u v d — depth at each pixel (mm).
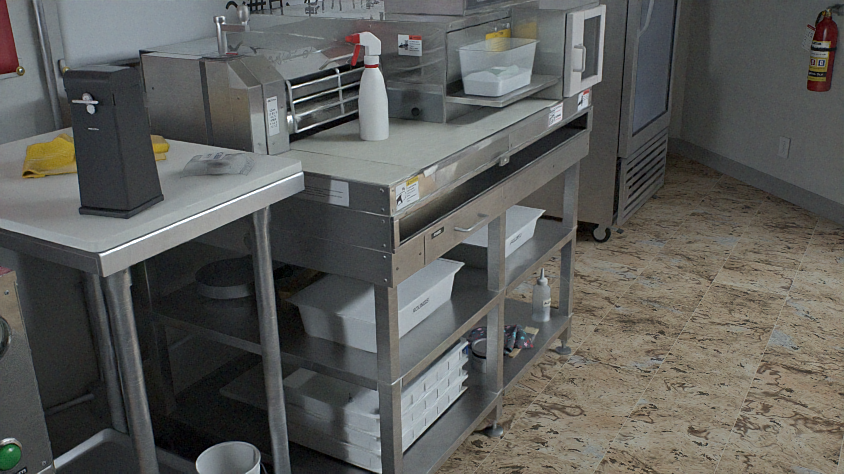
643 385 2850
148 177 1438
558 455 2490
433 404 2365
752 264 3808
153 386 2580
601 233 4070
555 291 3579
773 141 4700
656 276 3704
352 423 2170
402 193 1794
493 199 2210
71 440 2341
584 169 3951
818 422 2622
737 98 4956
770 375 2893
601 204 3962
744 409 2699
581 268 3806
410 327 2188
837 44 4164
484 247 2507
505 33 2481
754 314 3334
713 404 2730
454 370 2437
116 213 1395
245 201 1583
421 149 2010
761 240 4083
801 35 4394
